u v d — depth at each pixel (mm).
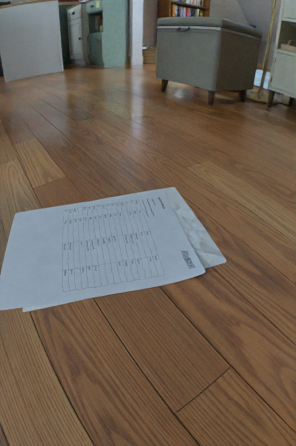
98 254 359
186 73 1035
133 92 1212
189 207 451
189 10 2578
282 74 987
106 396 216
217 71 918
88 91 1255
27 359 237
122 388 224
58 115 896
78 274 330
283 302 302
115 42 2237
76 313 287
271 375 230
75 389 219
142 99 1084
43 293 304
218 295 313
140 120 828
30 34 1798
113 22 2074
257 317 287
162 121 826
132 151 627
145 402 214
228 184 520
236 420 197
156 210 440
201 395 219
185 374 236
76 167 559
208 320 286
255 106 1138
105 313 290
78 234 388
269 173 572
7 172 547
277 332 270
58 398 210
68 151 628
